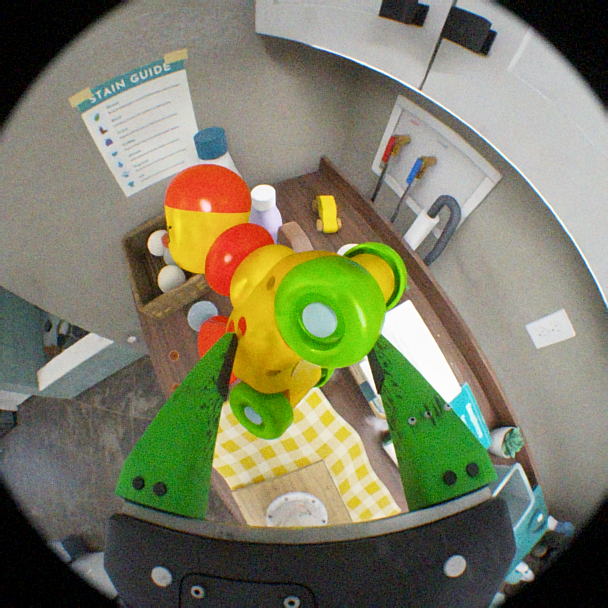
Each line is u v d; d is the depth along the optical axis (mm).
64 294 493
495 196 363
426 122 392
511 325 454
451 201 427
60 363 886
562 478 331
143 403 1252
